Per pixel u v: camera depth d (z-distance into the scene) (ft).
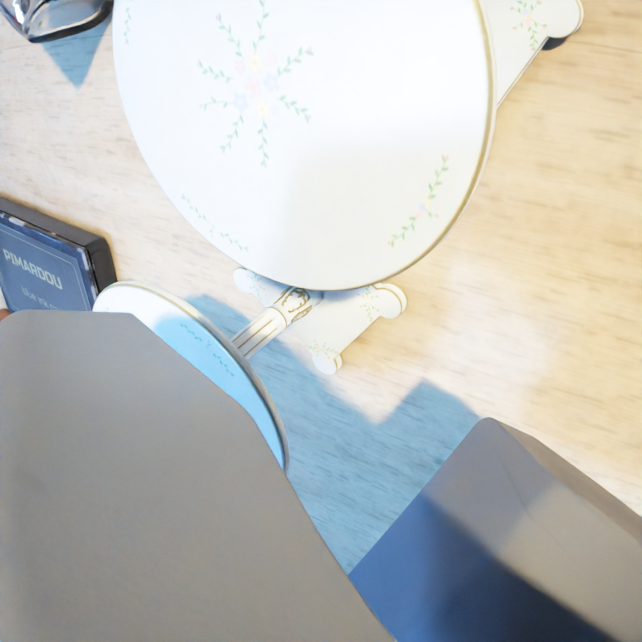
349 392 0.671
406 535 0.366
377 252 0.268
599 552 0.242
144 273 0.786
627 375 0.454
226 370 0.398
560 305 0.458
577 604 0.244
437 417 0.610
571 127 0.377
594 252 0.417
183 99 0.283
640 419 0.467
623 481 0.512
